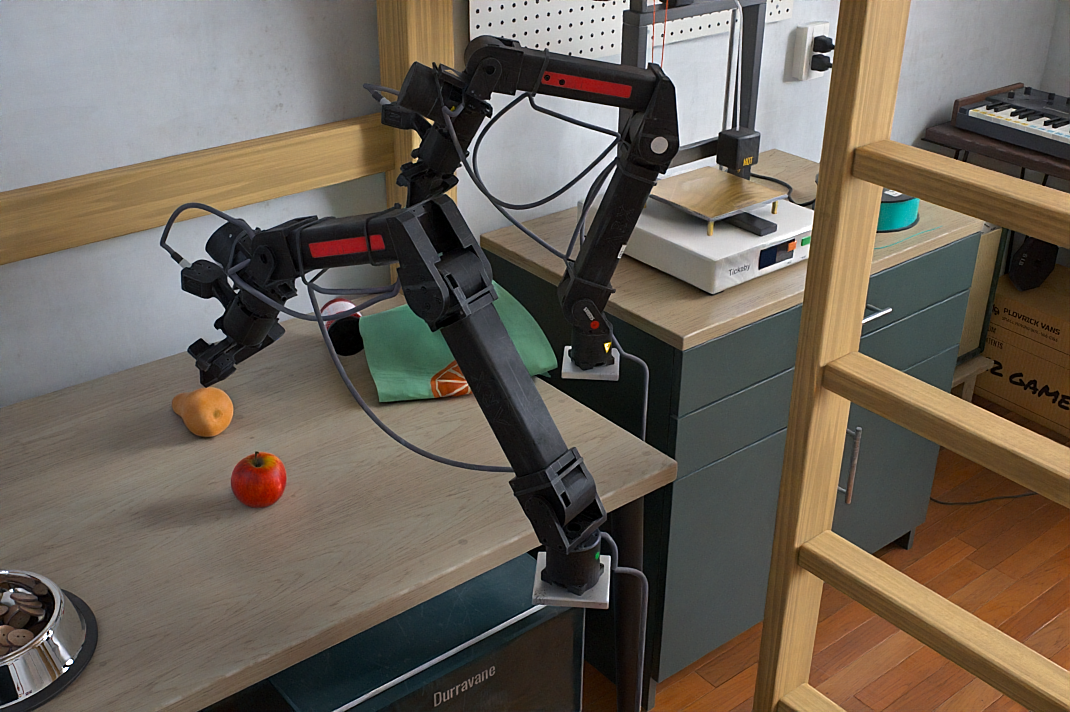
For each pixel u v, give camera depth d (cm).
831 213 148.5
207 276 154.4
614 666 228.4
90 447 164.7
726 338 192.9
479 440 167.0
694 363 190.0
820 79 269.3
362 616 135.7
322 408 174.2
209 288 153.9
